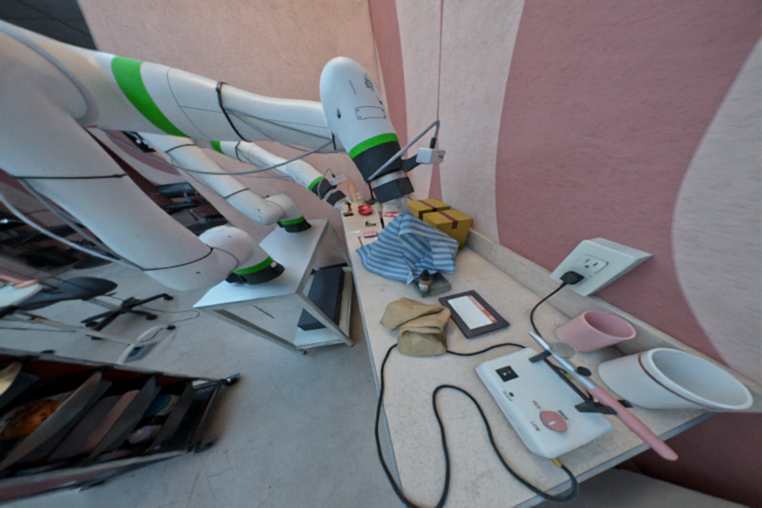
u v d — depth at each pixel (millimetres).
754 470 232
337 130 309
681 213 216
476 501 196
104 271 2200
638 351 288
